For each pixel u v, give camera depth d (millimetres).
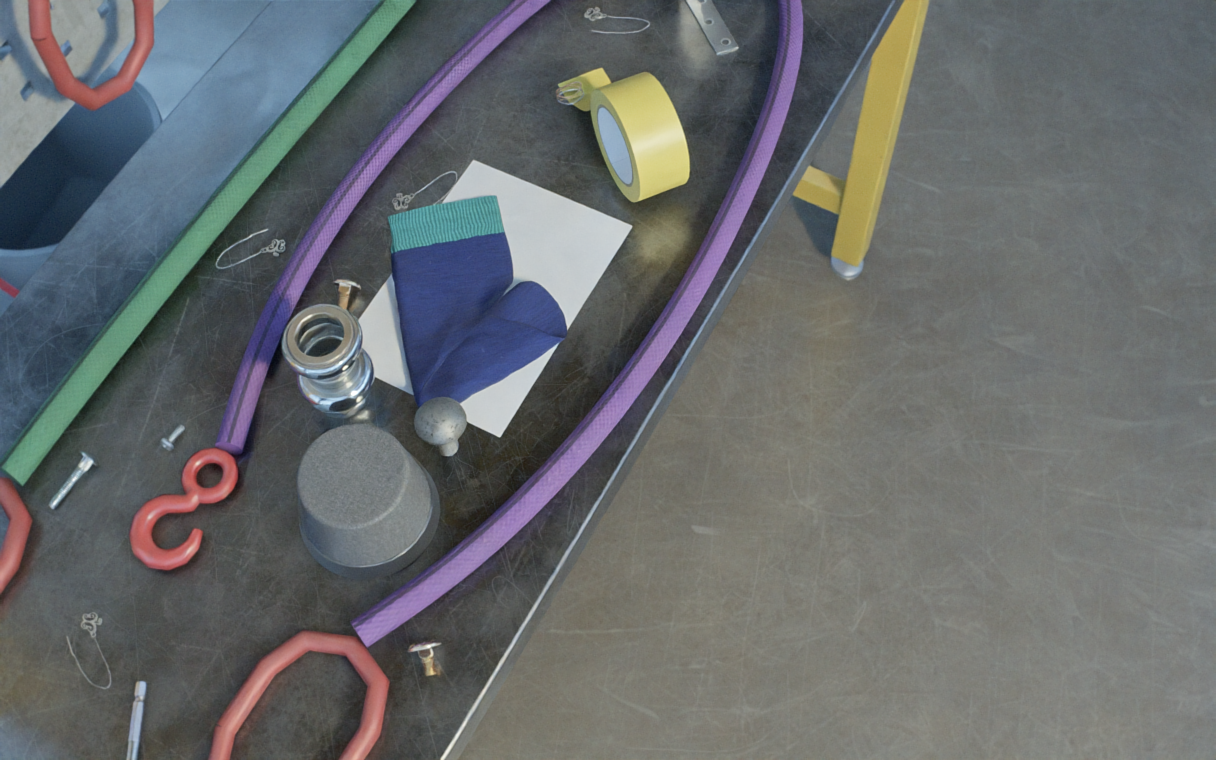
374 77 958
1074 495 1566
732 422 1624
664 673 1475
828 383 1647
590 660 1484
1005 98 1868
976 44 1919
